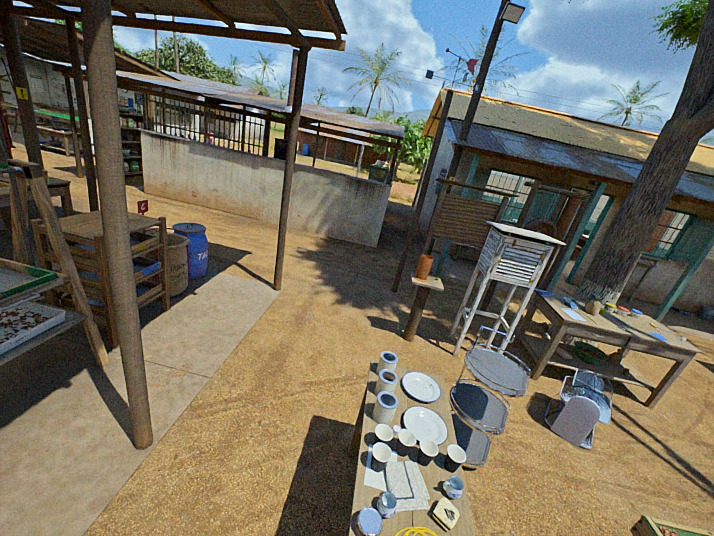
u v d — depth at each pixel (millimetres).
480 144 4896
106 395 2112
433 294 4850
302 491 1813
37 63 11618
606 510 2086
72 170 7165
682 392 3681
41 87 11938
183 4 2908
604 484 2274
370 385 1652
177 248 3127
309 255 5293
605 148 6071
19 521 1424
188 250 3578
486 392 2325
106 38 1038
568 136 6302
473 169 4998
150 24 3253
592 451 2547
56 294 2418
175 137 6111
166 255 2882
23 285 1742
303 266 4815
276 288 3929
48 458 1688
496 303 5038
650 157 3370
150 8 3095
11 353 1737
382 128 6939
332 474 1941
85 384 2155
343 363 2928
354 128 5540
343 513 1749
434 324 3977
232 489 1745
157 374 2363
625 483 2319
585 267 6785
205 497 1681
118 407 2050
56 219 1944
